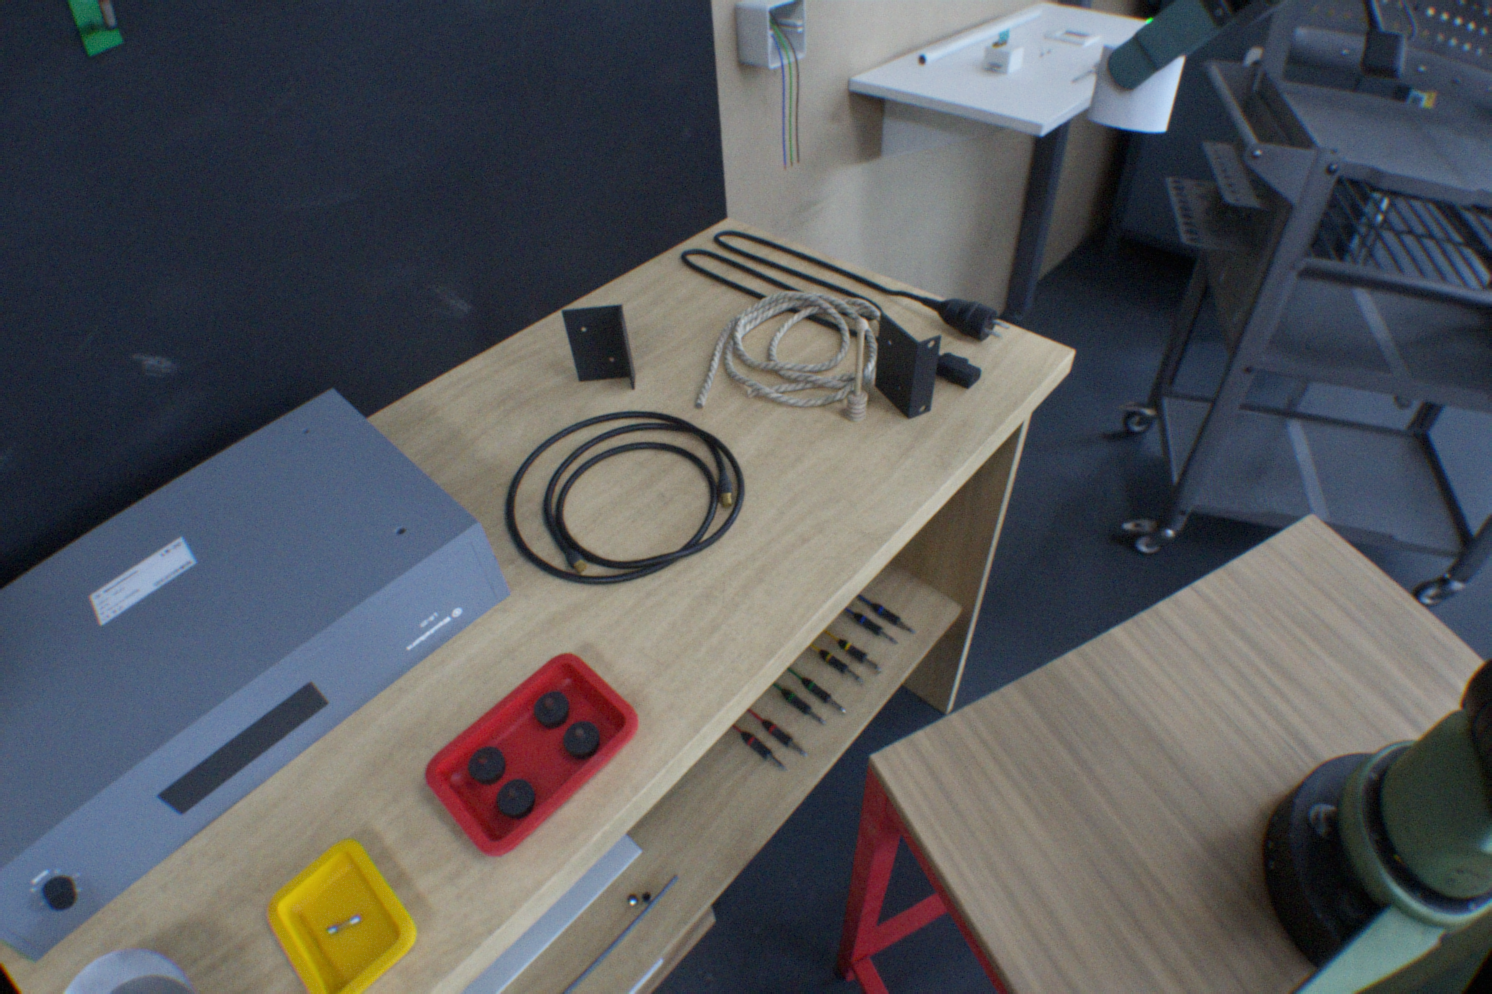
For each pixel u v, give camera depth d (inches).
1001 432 29.03
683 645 22.63
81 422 23.15
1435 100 147.45
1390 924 15.41
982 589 44.29
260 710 18.97
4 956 15.84
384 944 16.84
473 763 19.62
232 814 19.34
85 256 21.26
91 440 23.63
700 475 27.84
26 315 20.58
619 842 36.59
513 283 34.14
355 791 19.79
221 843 18.74
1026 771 22.75
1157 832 21.04
